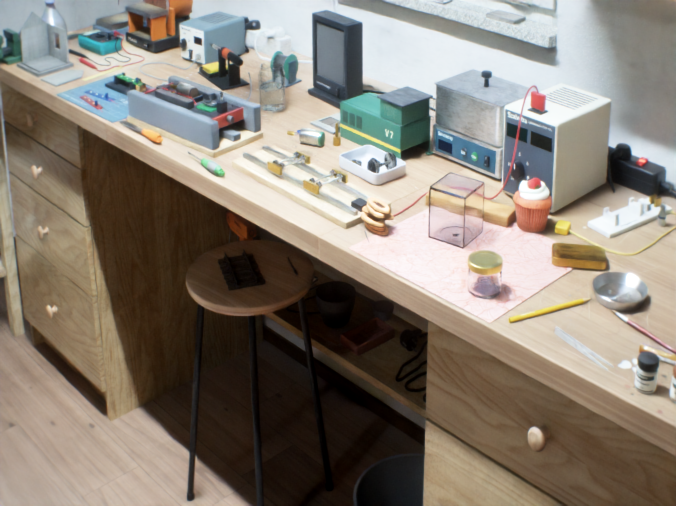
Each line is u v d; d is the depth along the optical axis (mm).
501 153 2051
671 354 1485
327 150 2222
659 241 1838
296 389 3061
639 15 2008
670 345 1532
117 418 2927
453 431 1769
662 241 1838
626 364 1489
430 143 2254
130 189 2783
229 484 2680
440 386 1769
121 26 3061
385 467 2319
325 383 3087
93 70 2765
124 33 3069
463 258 1783
